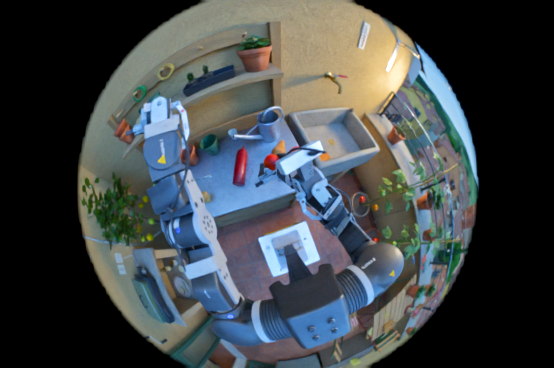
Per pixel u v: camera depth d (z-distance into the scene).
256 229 1.313
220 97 0.469
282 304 0.139
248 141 0.638
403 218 0.754
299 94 0.599
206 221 0.178
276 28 0.177
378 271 0.135
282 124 0.670
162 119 0.110
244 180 0.541
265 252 0.815
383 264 0.141
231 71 0.273
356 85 0.549
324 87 0.568
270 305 0.151
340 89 0.457
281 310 0.123
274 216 1.352
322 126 0.872
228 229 1.313
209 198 0.534
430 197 0.464
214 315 0.114
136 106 0.212
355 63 0.372
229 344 0.697
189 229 0.149
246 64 0.272
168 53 0.117
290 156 0.200
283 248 0.751
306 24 0.170
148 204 0.911
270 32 0.194
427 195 0.503
